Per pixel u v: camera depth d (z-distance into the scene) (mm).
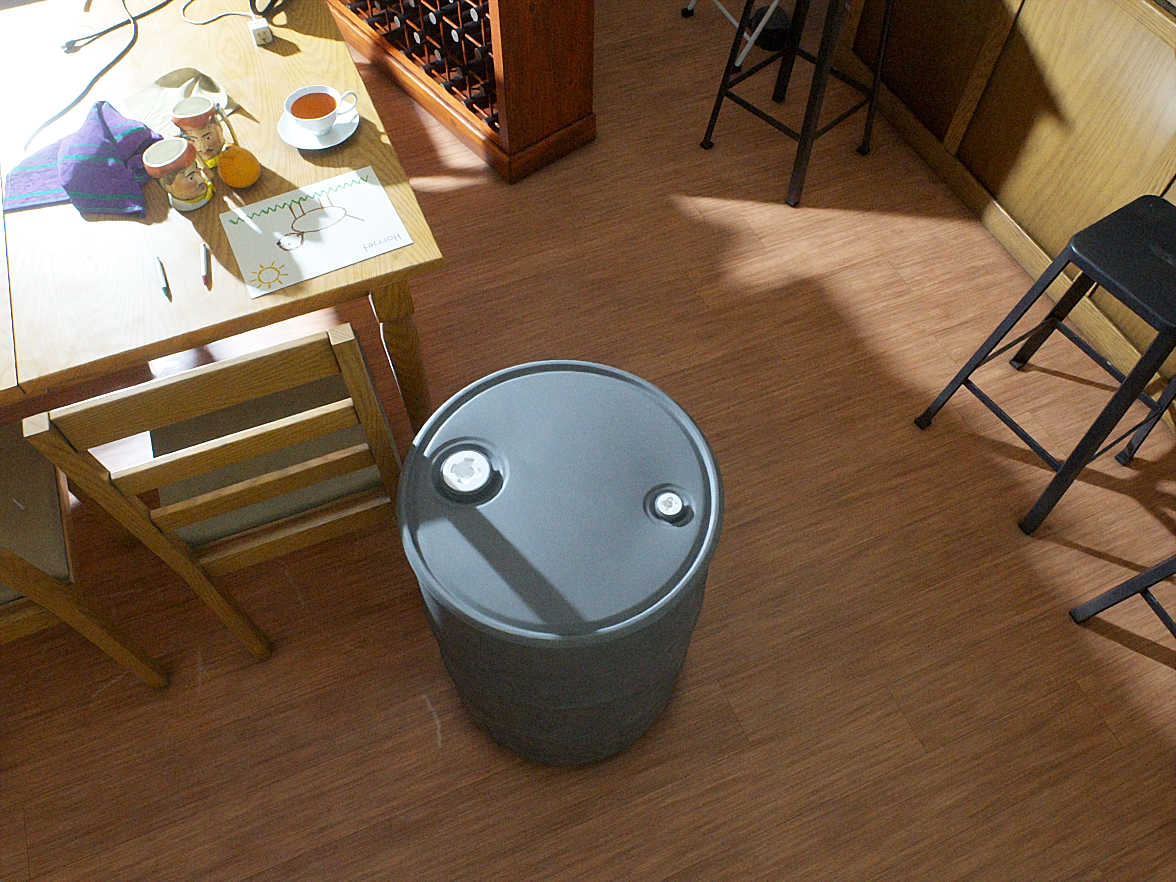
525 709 1411
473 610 1175
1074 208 2274
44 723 1801
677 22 3129
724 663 1878
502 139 2580
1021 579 1984
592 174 2697
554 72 2490
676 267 2491
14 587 1358
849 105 2884
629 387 1369
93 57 1770
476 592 1184
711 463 1292
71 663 1870
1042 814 1715
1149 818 1711
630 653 1253
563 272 2479
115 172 1521
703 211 2613
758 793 1737
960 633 1916
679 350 2332
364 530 2044
